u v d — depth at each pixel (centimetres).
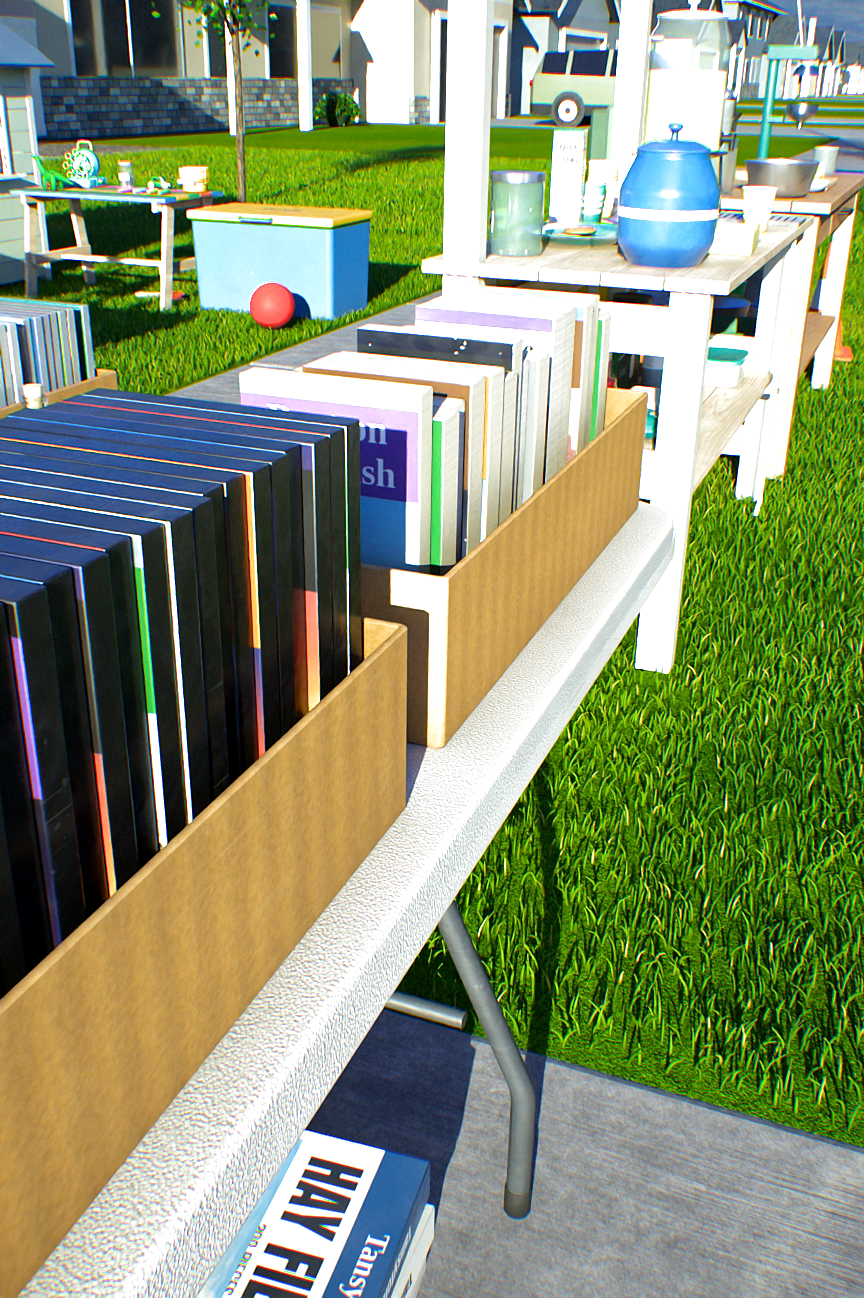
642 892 178.0
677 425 227.4
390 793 59.5
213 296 611.2
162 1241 39.1
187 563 42.6
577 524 87.0
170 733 43.8
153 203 592.1
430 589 63.9
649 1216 129.4
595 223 271.5
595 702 232.0
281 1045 46.9
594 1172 134.5
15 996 34.4
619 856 183.9
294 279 591.3
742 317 397.2
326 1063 49.2
